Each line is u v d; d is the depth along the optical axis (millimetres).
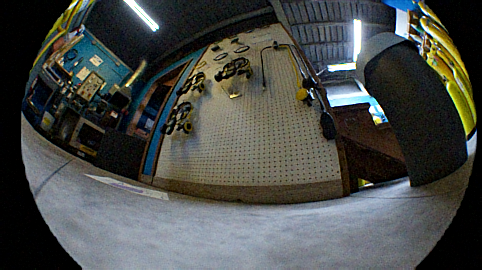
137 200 176
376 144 559
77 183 83
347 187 448
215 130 876
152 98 2992
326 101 687
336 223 113
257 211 294
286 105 768
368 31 1677
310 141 616
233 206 390
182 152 899
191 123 1011
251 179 633
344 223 104
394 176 652
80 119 908
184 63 1892
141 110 1904
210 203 416
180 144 947
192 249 59
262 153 681
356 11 1340
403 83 169
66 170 97
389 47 181
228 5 1759
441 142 74
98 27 1056
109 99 1845
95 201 71
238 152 735
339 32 2030
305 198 483
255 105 854
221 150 782
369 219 87
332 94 3119
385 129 563
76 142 822
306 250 60
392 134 527
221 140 818
